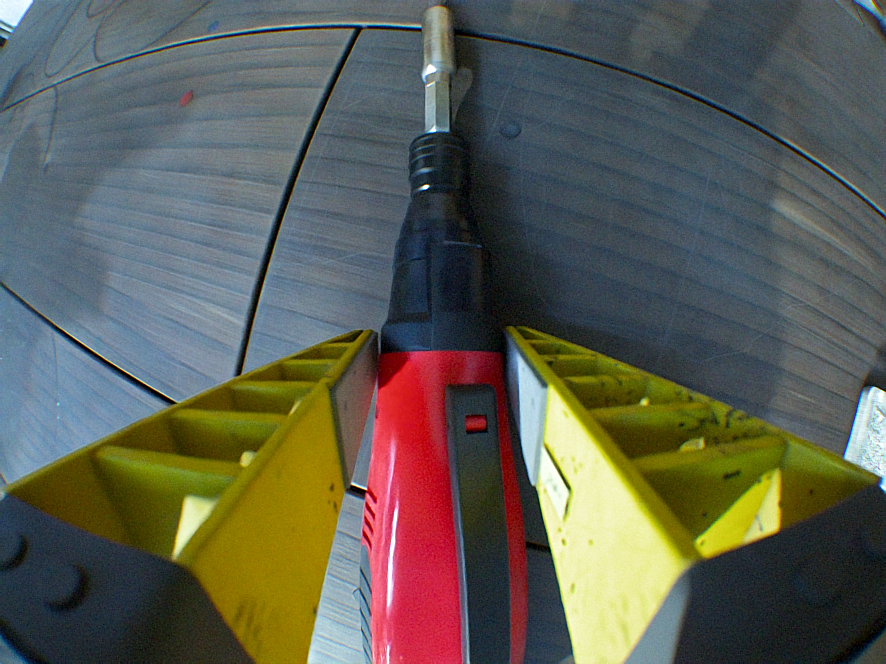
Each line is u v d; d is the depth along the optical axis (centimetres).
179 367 12.1
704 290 9.6
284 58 11.5
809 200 8.8
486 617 6.5
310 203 11.3
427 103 9.7
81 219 13.3
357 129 11.1
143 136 12.6
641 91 9.7
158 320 12.2
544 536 10.3
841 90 8.0
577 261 10.1
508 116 10.4
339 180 11.1
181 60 12.4
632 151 9.8
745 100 9.1
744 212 9.3
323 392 5.5
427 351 7.9
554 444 5.3
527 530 10.3
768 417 9.2
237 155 11.7
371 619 7.5
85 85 13.9
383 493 7.8
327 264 11.2
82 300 13.1
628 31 9.7
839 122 8.2
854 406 8.5
